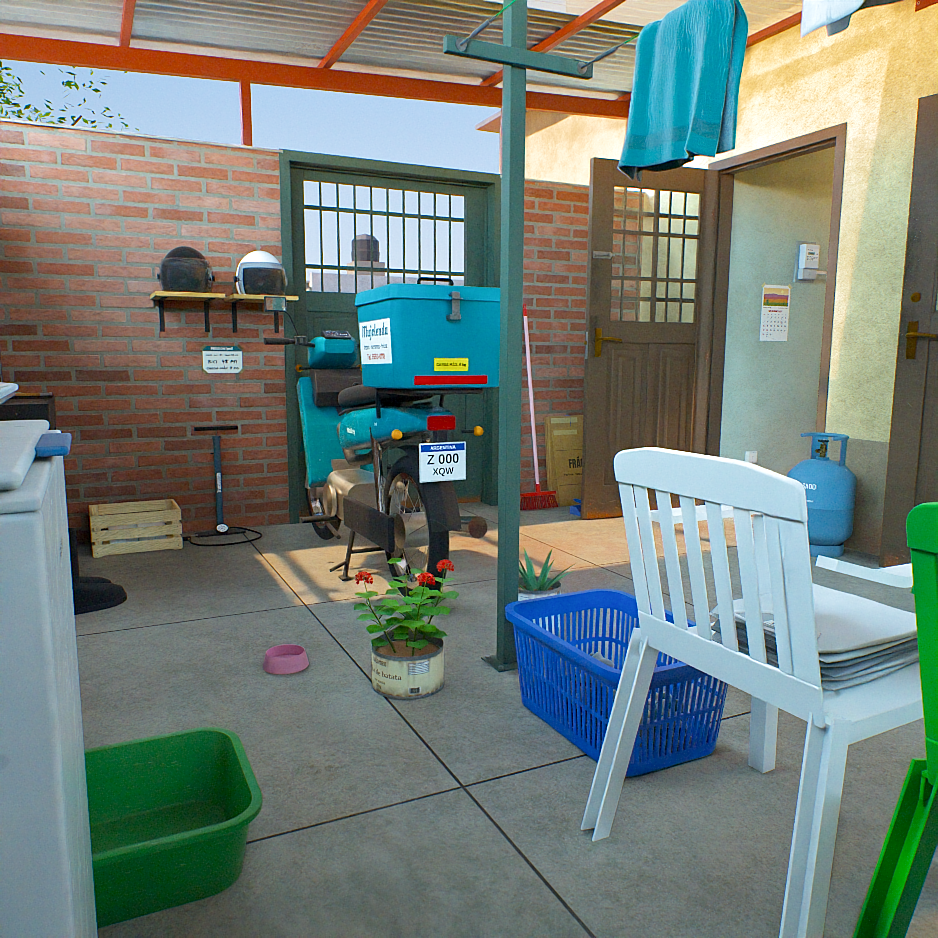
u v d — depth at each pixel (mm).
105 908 1296
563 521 4493
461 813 1635
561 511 4778
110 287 3846
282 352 4253
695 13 1780
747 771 1805
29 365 3740
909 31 3456
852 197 3759
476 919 1329
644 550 1420
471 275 4796
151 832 1560
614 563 3595
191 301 4016
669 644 1436
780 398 5117
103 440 3926
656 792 1717
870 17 3619
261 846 1523
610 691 1735
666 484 1306
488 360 2565
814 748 1180
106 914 1300
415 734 1974
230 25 3696
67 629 850
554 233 4880
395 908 1355
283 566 3522
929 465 3322
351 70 4401
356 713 2087
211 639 2622
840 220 3825
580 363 5093
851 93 3730
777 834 1568
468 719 2056
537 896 1386
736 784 1750
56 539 748
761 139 4233
